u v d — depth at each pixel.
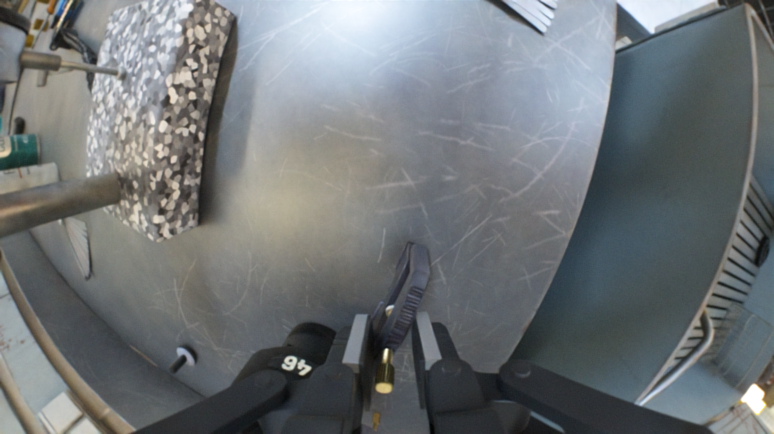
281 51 0.121
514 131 0.123
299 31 0.117
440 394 0.050
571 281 0.276
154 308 0.178
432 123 0.126
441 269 0.143
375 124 0.128
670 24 0.145
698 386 0.248
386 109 0.126
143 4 0.078
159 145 0.099
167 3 0.078
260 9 0.114
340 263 0.147
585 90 0.113
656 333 0.131
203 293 0.164
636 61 0.196
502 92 0.119
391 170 0.133
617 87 0.236
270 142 0.133
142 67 0.087
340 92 0.125
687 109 0.130
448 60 0.117
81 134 0.142
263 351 0.116
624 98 0.223
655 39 0.159
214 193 0.143
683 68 0.127
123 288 0.179
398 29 0.115
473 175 0.130
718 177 0.098
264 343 0.169
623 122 0.226
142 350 0.203
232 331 0.170
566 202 0.129
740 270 0.249
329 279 0.150
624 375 0.145
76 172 0.153
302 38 0.118
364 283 0.149
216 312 0.167
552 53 0.110
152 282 0.169
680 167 0.141
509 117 0.122
